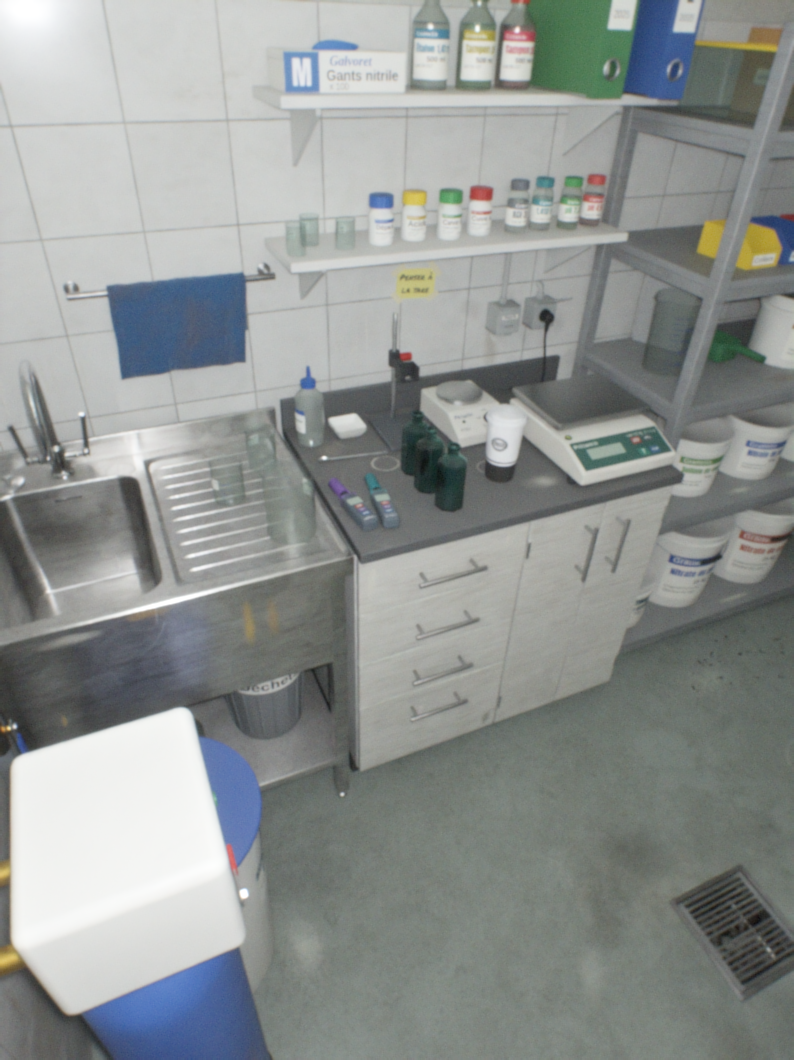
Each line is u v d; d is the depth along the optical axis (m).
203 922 0.708
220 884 0.680
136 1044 0.841
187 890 0.661
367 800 1.945
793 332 1.906
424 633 1.602
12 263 1.369
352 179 1.544
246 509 1.517
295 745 1.849
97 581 1.721
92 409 1.604
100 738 0.776
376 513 1.513
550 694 2.083
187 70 1.304
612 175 1.770
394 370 1.745
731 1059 1.478
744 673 2.367
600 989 1.581
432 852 1.830
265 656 1.463
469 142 1.602
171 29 1.258
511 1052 1.479
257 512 1.509
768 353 1.977
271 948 1.590
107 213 1.387
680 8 1.319
